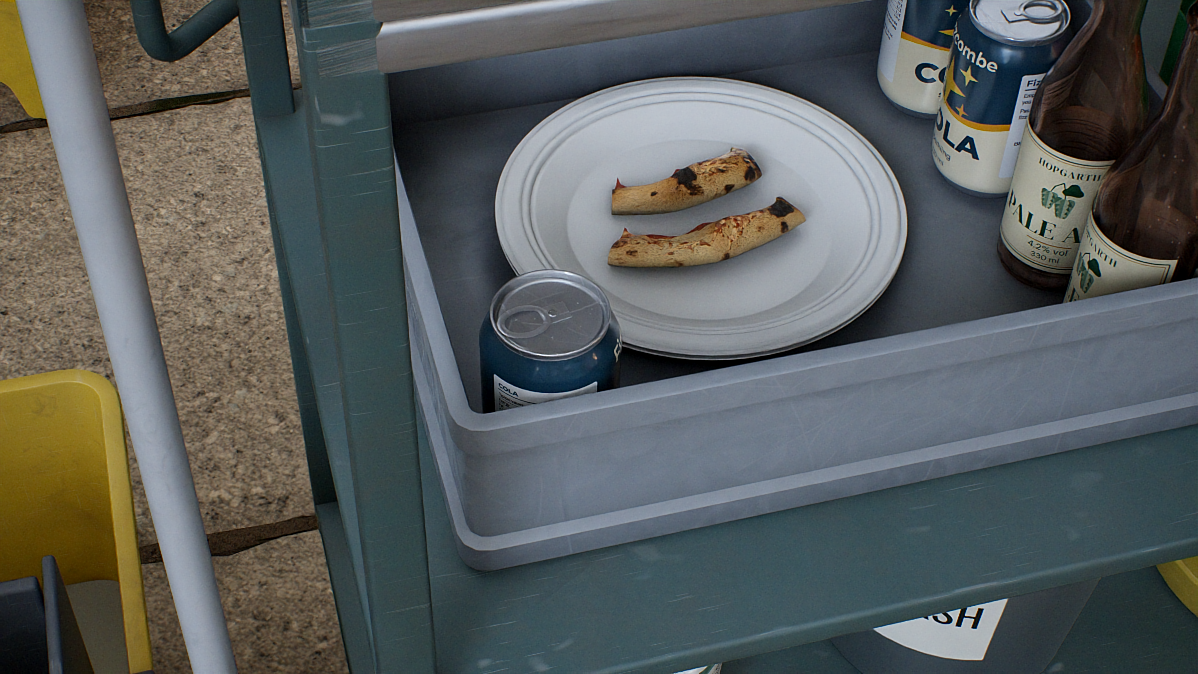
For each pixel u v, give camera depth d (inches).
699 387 31.47
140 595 43.83
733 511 34.39
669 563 34.15
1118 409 35.75
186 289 67.79
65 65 25.73
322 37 20.88
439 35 21.31
